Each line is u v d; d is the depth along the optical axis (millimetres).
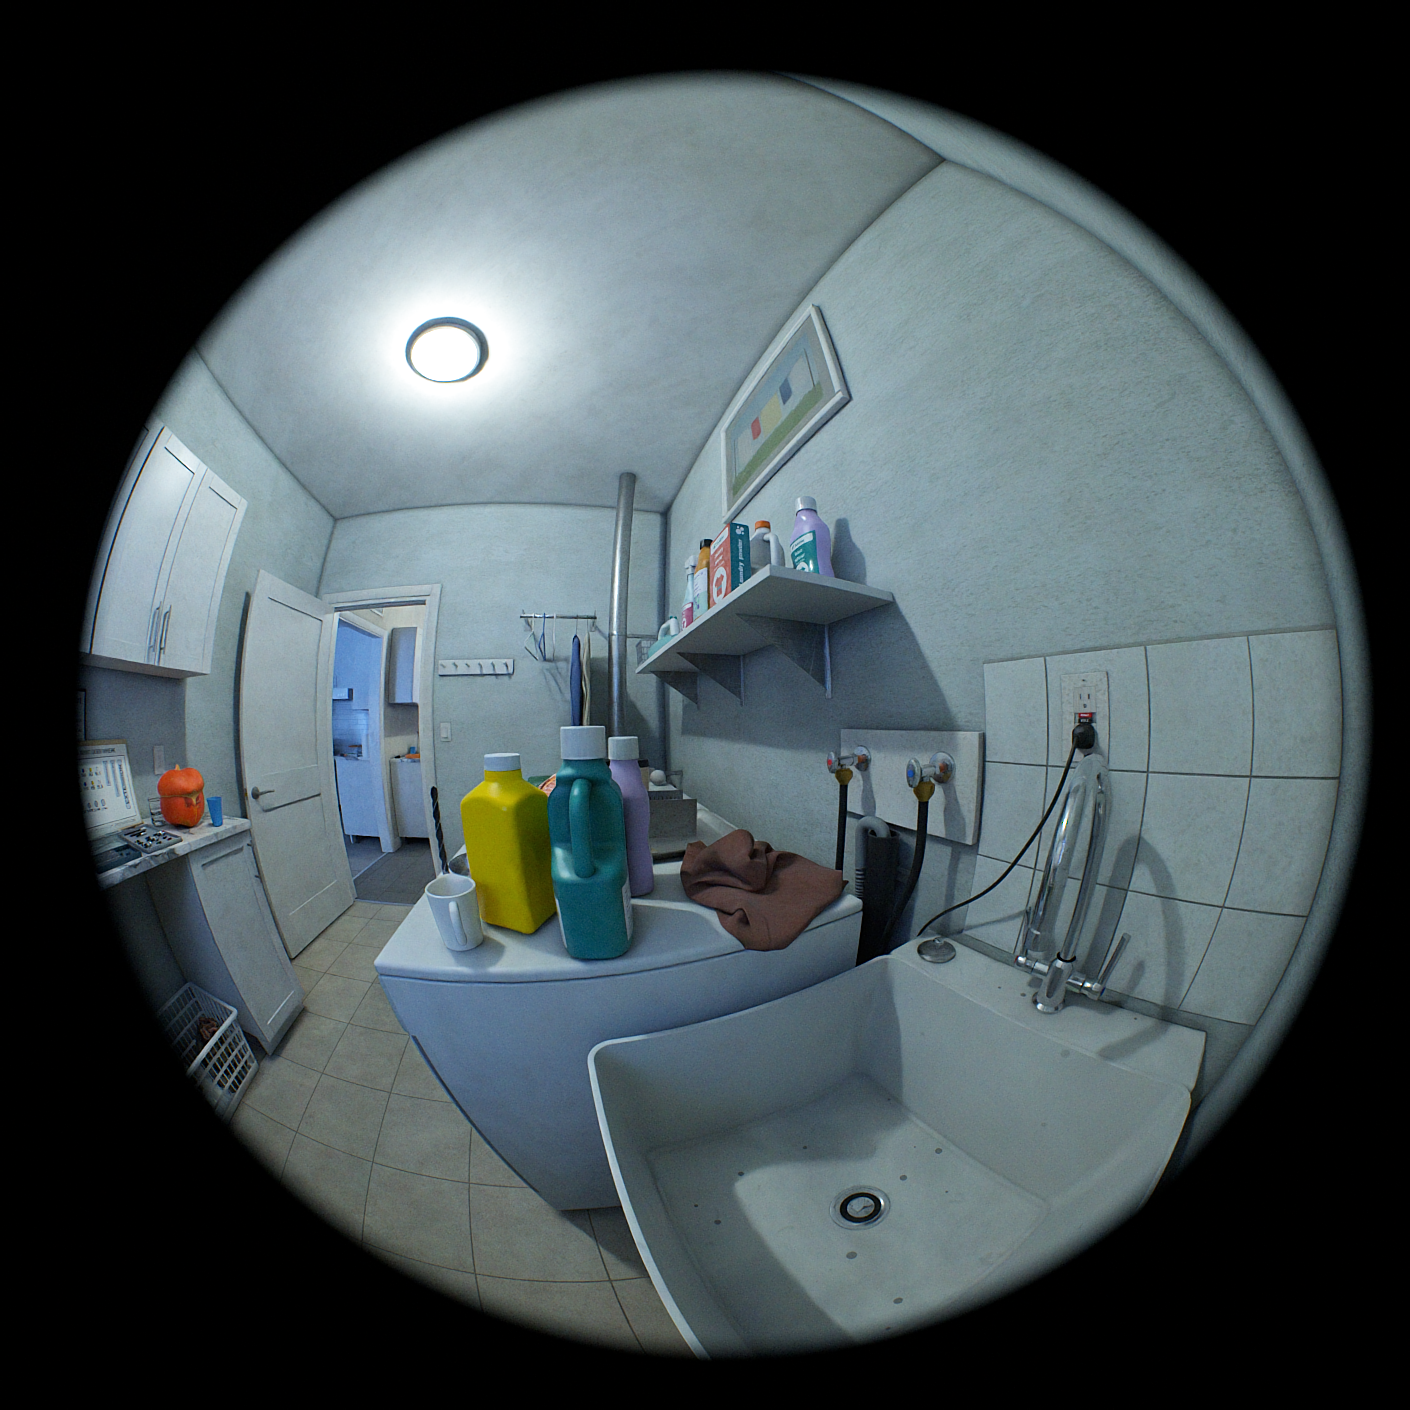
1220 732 143
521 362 892
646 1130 309
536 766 2063
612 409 1310
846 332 606
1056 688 365
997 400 345
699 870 637
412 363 639
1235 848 102
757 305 765
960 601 509
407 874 2116
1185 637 184
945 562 526
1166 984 131
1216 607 136
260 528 684
